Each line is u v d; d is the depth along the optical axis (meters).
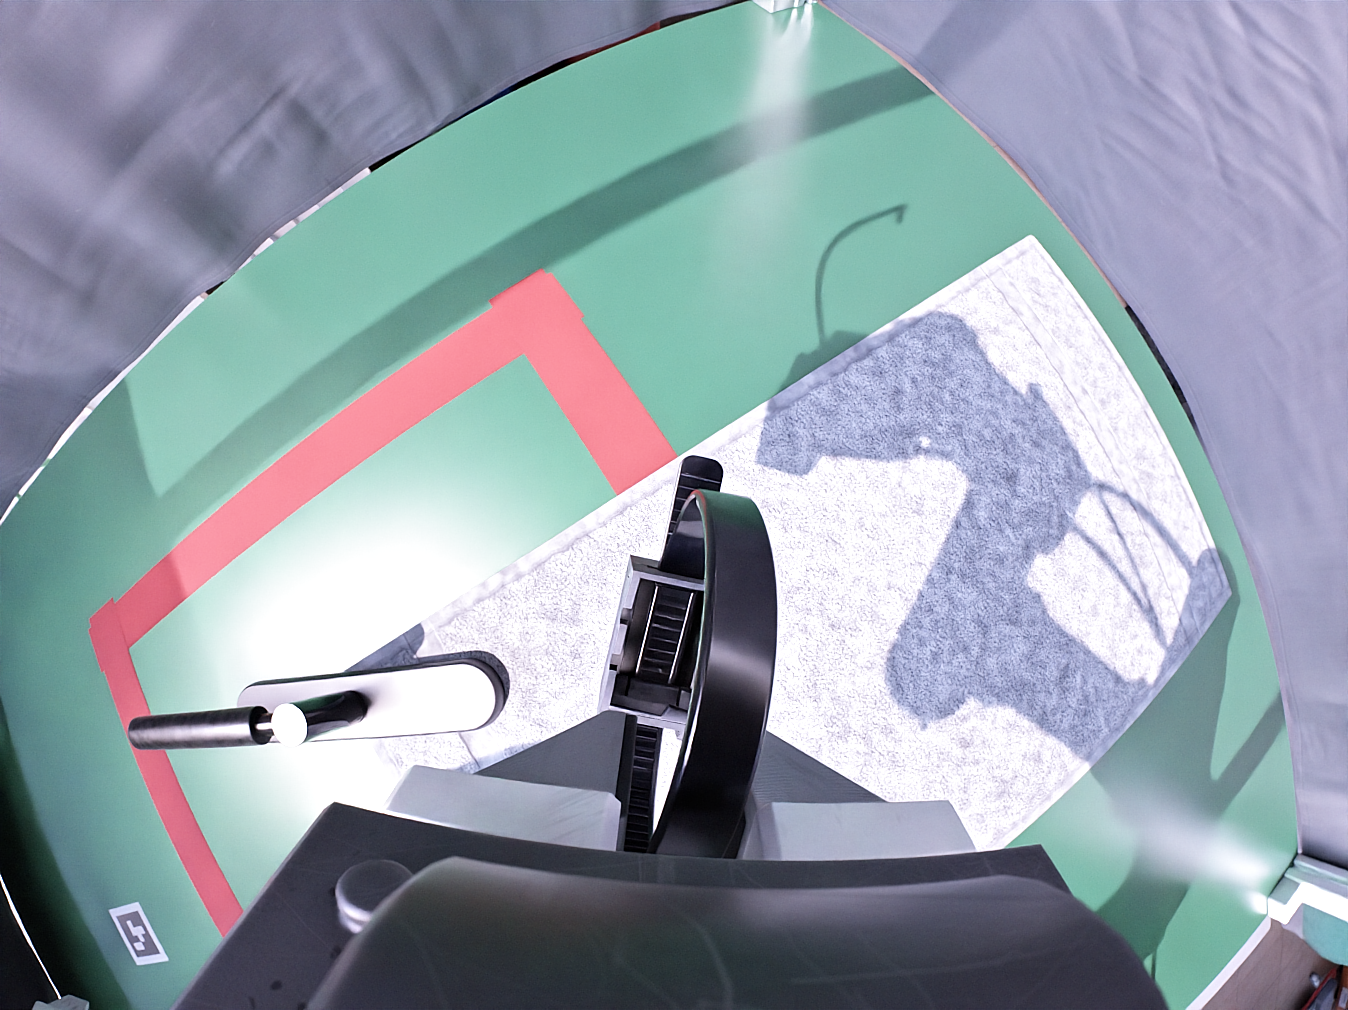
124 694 0.366
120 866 0.355
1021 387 0.269
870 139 0.306
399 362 0.348
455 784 0.062
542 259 0.338
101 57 0.180
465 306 0.344
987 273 0.279
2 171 0.194
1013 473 0.267
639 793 0.111
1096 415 0.256
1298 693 0.176
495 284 0.342
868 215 0.302
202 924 0.335
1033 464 0.264
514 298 0.338
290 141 0.315
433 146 0.367
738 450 0.300
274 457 0.358
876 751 0.268
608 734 0.083
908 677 0.269
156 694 0.360
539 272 0.337
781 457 0.295
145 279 0.345
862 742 0.270
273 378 0.366
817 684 0.278
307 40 0.250
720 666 0.062
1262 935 0.156
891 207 0.299
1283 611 0.190
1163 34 0.102
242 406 0.369
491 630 0.314
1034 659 0.253
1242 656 0.211
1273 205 0.101
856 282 0.300
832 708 0.275
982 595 0.265
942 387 0.280
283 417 0.360
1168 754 0.222
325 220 0.376
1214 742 0.211
